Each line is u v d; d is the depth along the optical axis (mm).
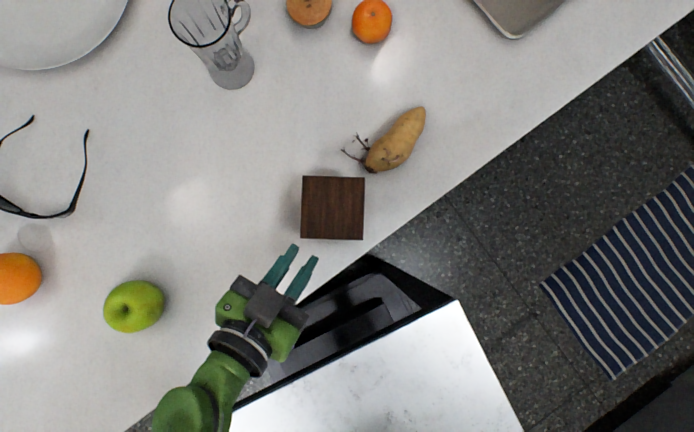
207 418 354
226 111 619
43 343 605
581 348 1509
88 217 612
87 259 610
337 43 623
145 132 617
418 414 587
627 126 1540
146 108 619
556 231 1525
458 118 620
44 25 616
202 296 609
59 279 609
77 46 605
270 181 615
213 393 380
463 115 620
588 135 1538
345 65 622
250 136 618
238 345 394
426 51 623
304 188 529
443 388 588
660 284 1511
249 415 586
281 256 491
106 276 609
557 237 1524
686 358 1509
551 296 1506
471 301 1514
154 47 622
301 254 611
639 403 1503
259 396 597
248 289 444
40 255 610
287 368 1256
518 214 1527
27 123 609
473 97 621
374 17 578
